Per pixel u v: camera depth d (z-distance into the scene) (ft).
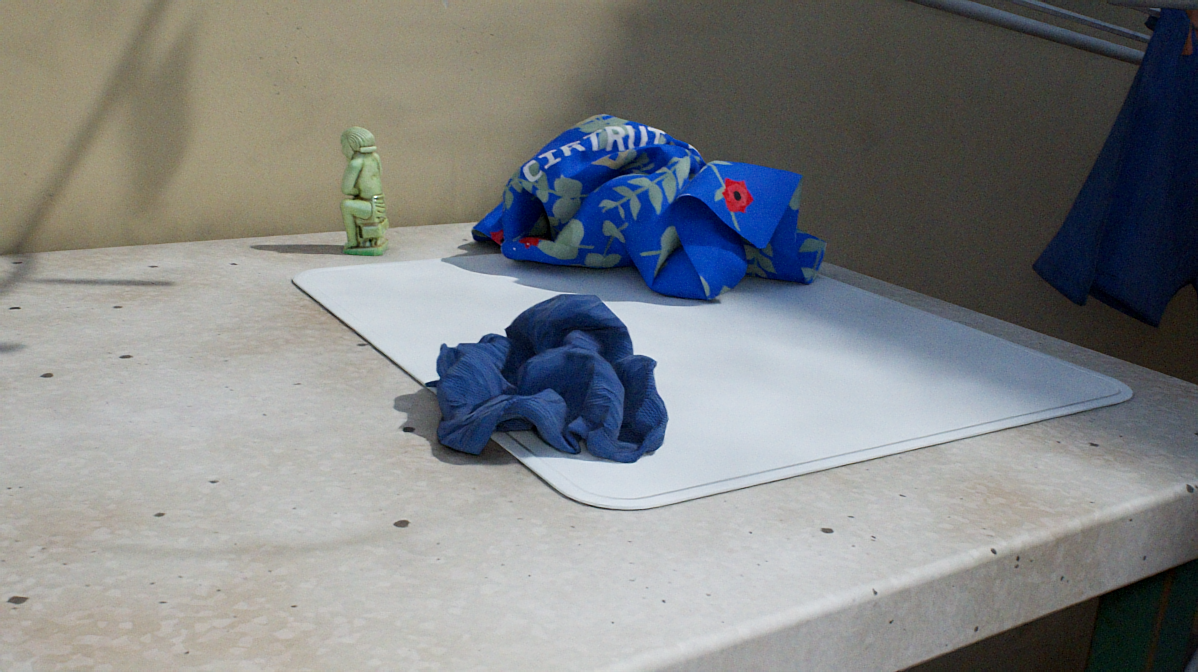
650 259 1.980
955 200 3.442
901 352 1.773
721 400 1.522
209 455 1.274
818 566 1.108
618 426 1.312
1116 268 2.327
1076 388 1.653
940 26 3.208
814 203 3.137
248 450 1.293
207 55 2.186
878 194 3.260
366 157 2.163
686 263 1.979
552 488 1.244
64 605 0.965
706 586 1.059
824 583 1.077
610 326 1.468
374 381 1.532
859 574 1.097
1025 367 1.735
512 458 1.315
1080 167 3.725
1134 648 1.649
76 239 2.152
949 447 1.422
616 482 1.255
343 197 2.411
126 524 1.109
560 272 2.131
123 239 2.197
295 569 1.046
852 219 3.231
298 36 2.269
